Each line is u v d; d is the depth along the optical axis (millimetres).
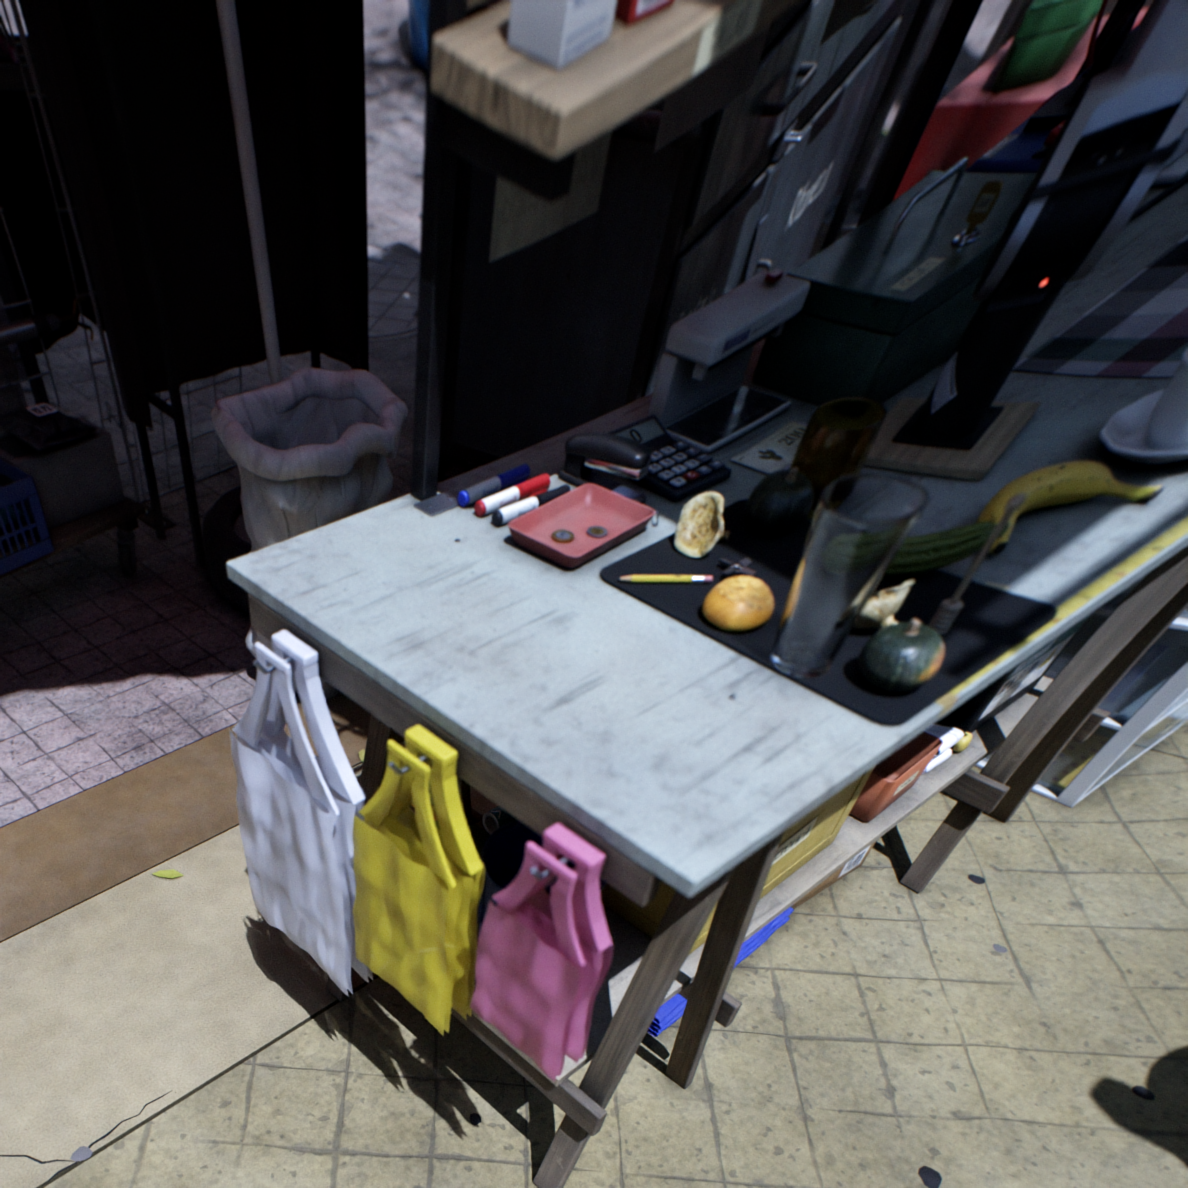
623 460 1154
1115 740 1960
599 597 1057
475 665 969
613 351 2326
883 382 1312
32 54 2345
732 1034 1666
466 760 930
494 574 1081
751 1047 1649
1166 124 1131
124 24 2202
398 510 1167
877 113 2942
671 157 2127
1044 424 1268
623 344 2308
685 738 904
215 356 2539
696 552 1103
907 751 1646
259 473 1800
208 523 2410
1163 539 1097
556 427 2493
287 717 1061
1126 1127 1574
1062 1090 1614
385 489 1965
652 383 2348
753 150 2283
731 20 944
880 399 1332
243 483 1898
